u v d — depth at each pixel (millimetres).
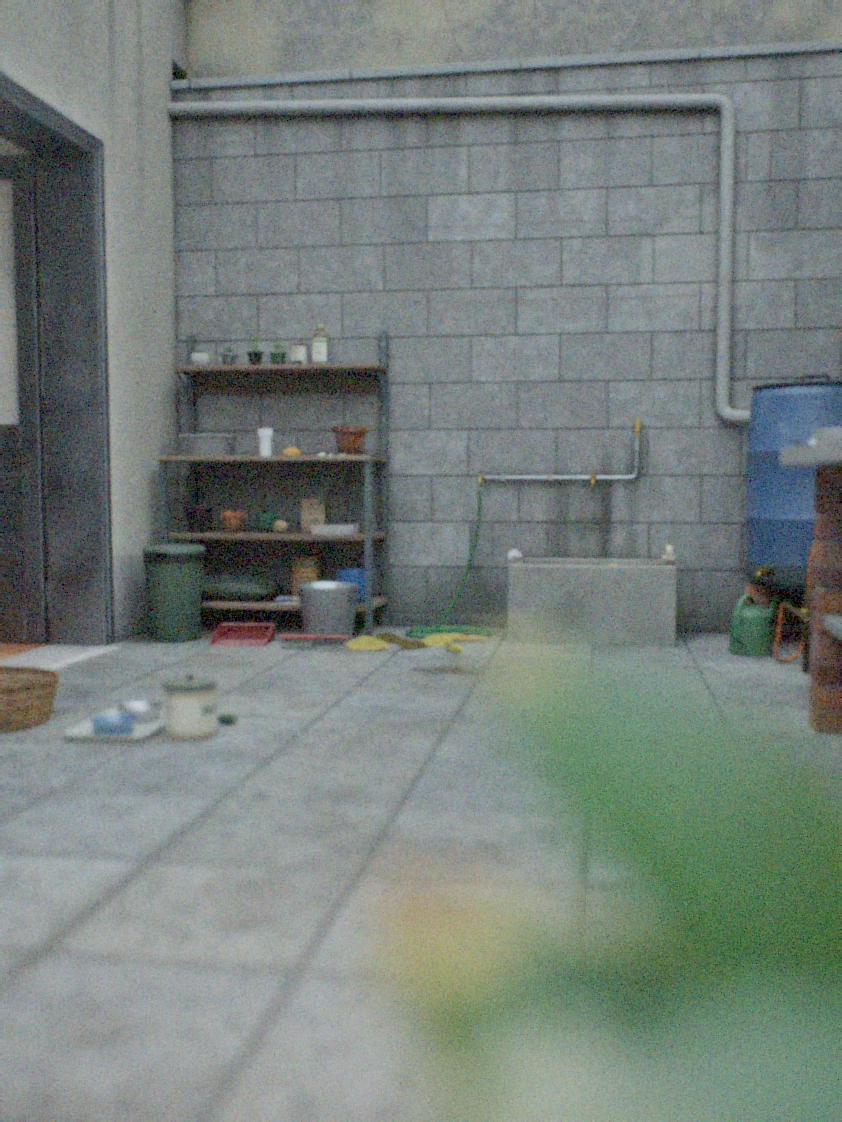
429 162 5036
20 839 2111
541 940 406
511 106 4904
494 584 5129
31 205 4494
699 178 4853
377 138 5066
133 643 4652
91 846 2069
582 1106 267
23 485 4586
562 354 5003
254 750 2811
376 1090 1244
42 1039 1356
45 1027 1386
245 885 1874
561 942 405
